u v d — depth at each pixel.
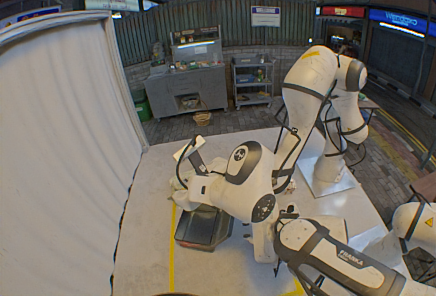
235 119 3.000
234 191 0.366
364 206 0.776
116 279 0.519
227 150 1.146
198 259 0.636
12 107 0.161
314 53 0.369
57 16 0.218
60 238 0.320
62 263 0.287
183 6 2.310
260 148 0.380
